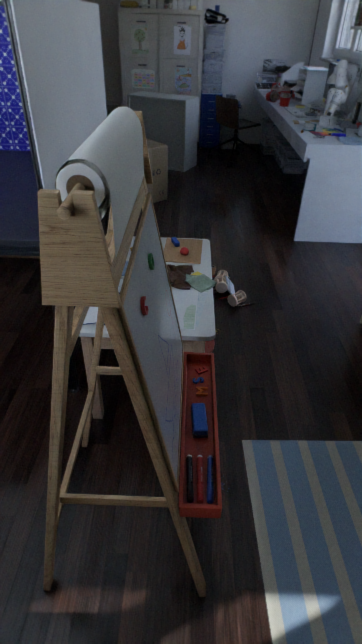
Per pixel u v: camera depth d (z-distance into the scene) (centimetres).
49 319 245.4
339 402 197.3
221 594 129.6
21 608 125.2
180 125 466.7
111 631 121.1
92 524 146.7
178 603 127.3
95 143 65.7
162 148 382.1
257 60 556.6
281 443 176.6
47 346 225.3
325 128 343.7
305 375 211.7
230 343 231.3
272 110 432.7
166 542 142.1
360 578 134.1
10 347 223.8
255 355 223.5
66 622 122.6
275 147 547.6
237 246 332.1
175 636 120.5
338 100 316.3
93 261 58.4
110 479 161.1
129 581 132.0
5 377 205.1
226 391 201.1
